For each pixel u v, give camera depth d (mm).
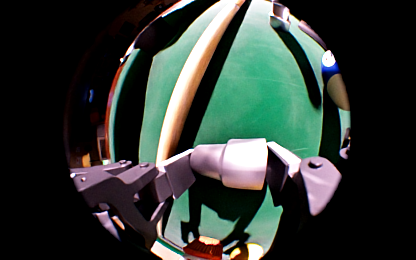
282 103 51
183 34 91
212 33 53
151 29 100
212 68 72
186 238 90
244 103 63
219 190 68
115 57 2638
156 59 110
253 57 58
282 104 51
